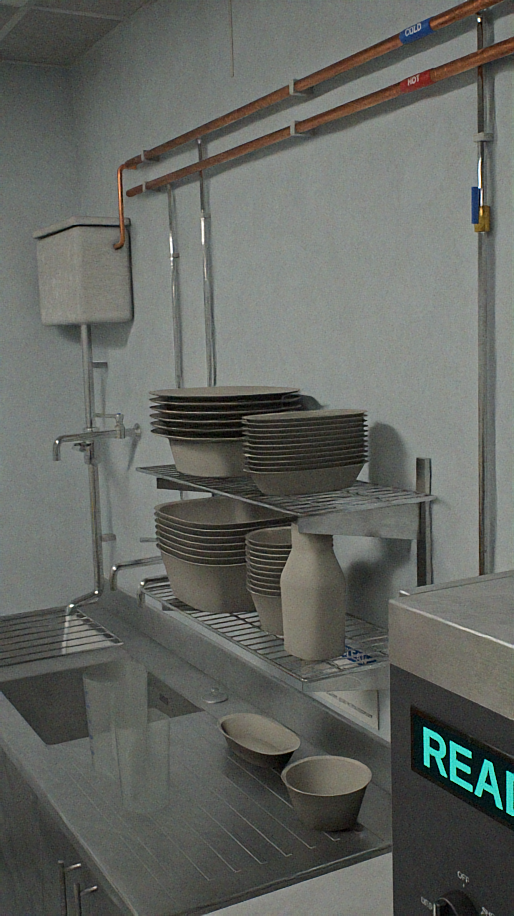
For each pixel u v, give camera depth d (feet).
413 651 2.931
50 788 6.677
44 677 9.010
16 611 11.026
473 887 2.770
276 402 6.533
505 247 5.143
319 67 6.513
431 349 5.749
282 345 7.258
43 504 11.056
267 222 7.293
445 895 2.802
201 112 8.082
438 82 5.490
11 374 10.747
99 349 10.736
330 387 6.737
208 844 5.866
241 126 7.512
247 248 7.598
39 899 7.336
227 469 6.612
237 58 7.474
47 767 7.009
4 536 10.881
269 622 6.178
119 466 10.507
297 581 5.655
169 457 9.297
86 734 9.230
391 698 3.043
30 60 10.397
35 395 10.895
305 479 5.825
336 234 6.510
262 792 6.522
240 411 6.392
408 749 2.988
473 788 2.715
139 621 10.218
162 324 9.167
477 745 2.686
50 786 6.707
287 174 6.986
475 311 5.389
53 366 10.960
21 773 7.133
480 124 5.122
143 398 9.740
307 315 6.916
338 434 5.892
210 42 7.836
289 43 6.811
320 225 6.669
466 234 5.398
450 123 5.433
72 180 10.861
